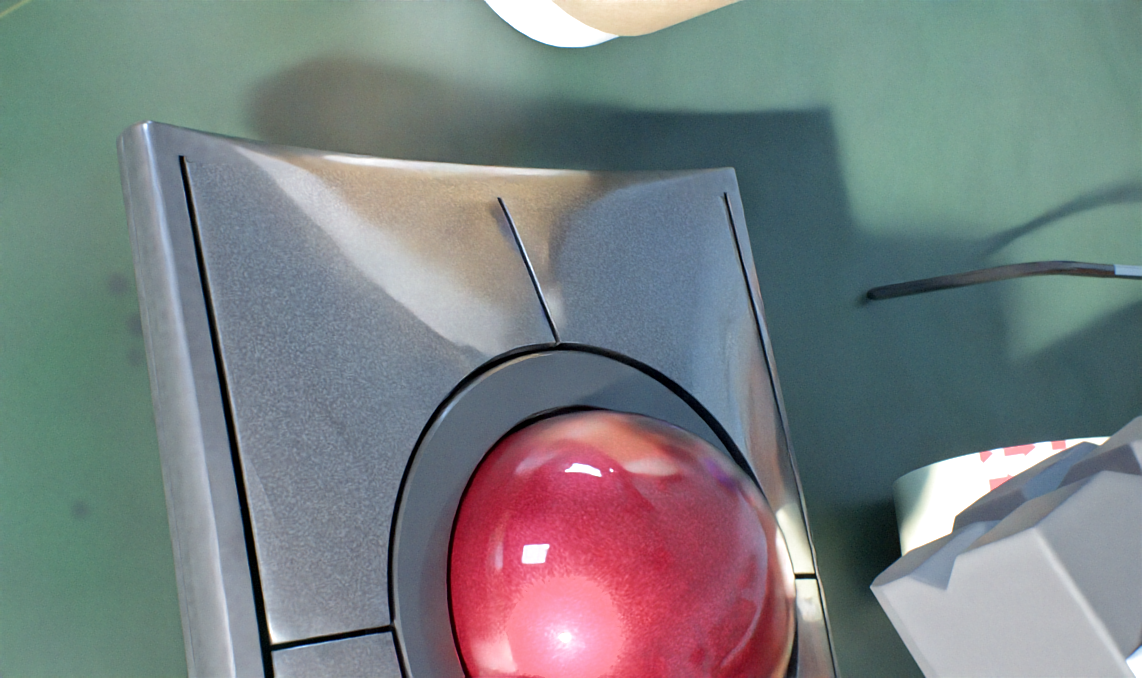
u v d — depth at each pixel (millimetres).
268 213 269
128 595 268
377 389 266
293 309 265
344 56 317
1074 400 426
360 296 271
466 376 275
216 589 251
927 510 350
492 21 341
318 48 314
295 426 259
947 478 347
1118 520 106
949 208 415
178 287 259
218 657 250
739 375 316
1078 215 446
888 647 366
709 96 374
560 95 347
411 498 262
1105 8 476
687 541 258
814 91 395
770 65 388
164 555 273
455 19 335
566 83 349
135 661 266
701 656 257
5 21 279
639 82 362
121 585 268
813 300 378
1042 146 443
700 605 257
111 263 280
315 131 309
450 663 260
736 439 306
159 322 260
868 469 376
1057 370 425
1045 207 438
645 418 277
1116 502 106
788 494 316
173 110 293
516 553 258
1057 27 460
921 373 394
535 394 281
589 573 255
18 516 261
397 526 260
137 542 271
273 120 305
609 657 254
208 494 254
